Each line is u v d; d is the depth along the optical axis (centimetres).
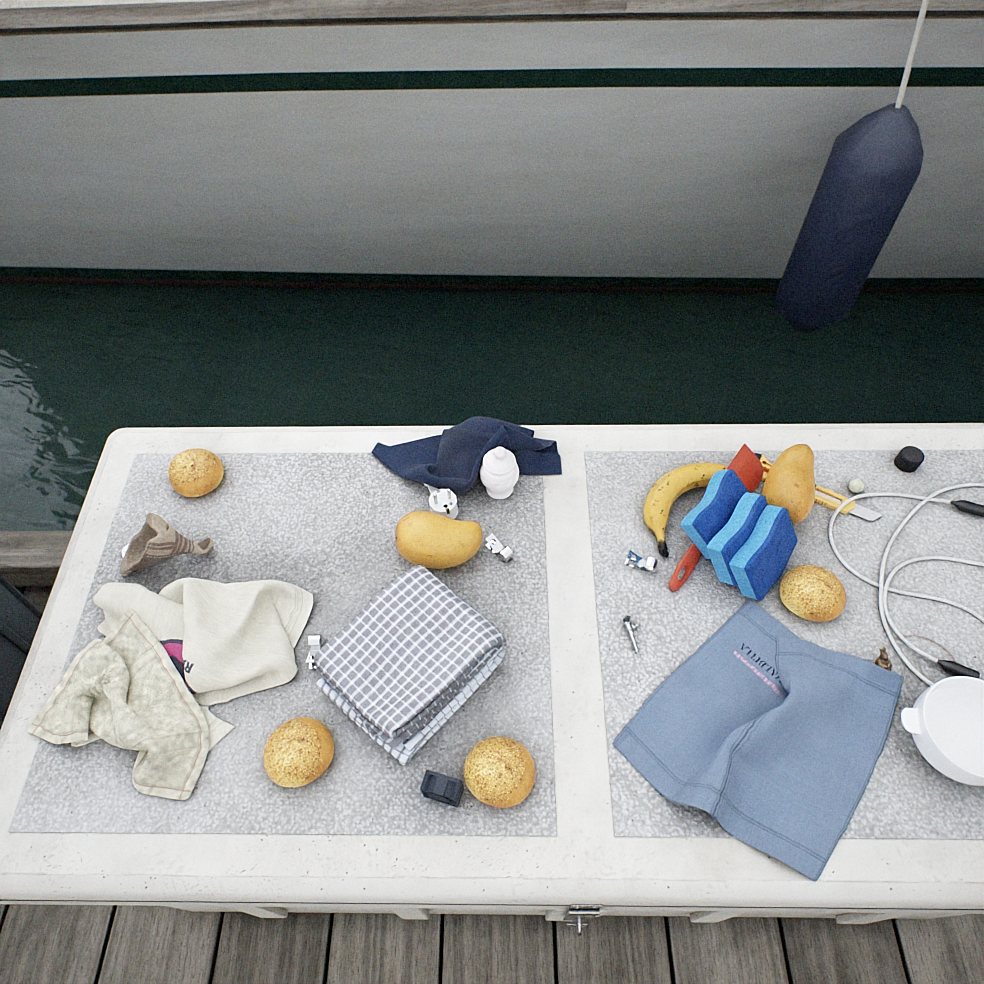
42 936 125.4
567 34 156.2
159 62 168.7
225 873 76.1
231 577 94.7
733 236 225.9
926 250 233.0
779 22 151.3
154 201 219.2
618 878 75.2
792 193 203.0
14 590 114.7
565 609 91.5
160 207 222.0
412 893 75.3
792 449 95.8
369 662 81.4
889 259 239.6
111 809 79.6
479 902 76.4
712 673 86.3
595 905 76.6
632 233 225.9
